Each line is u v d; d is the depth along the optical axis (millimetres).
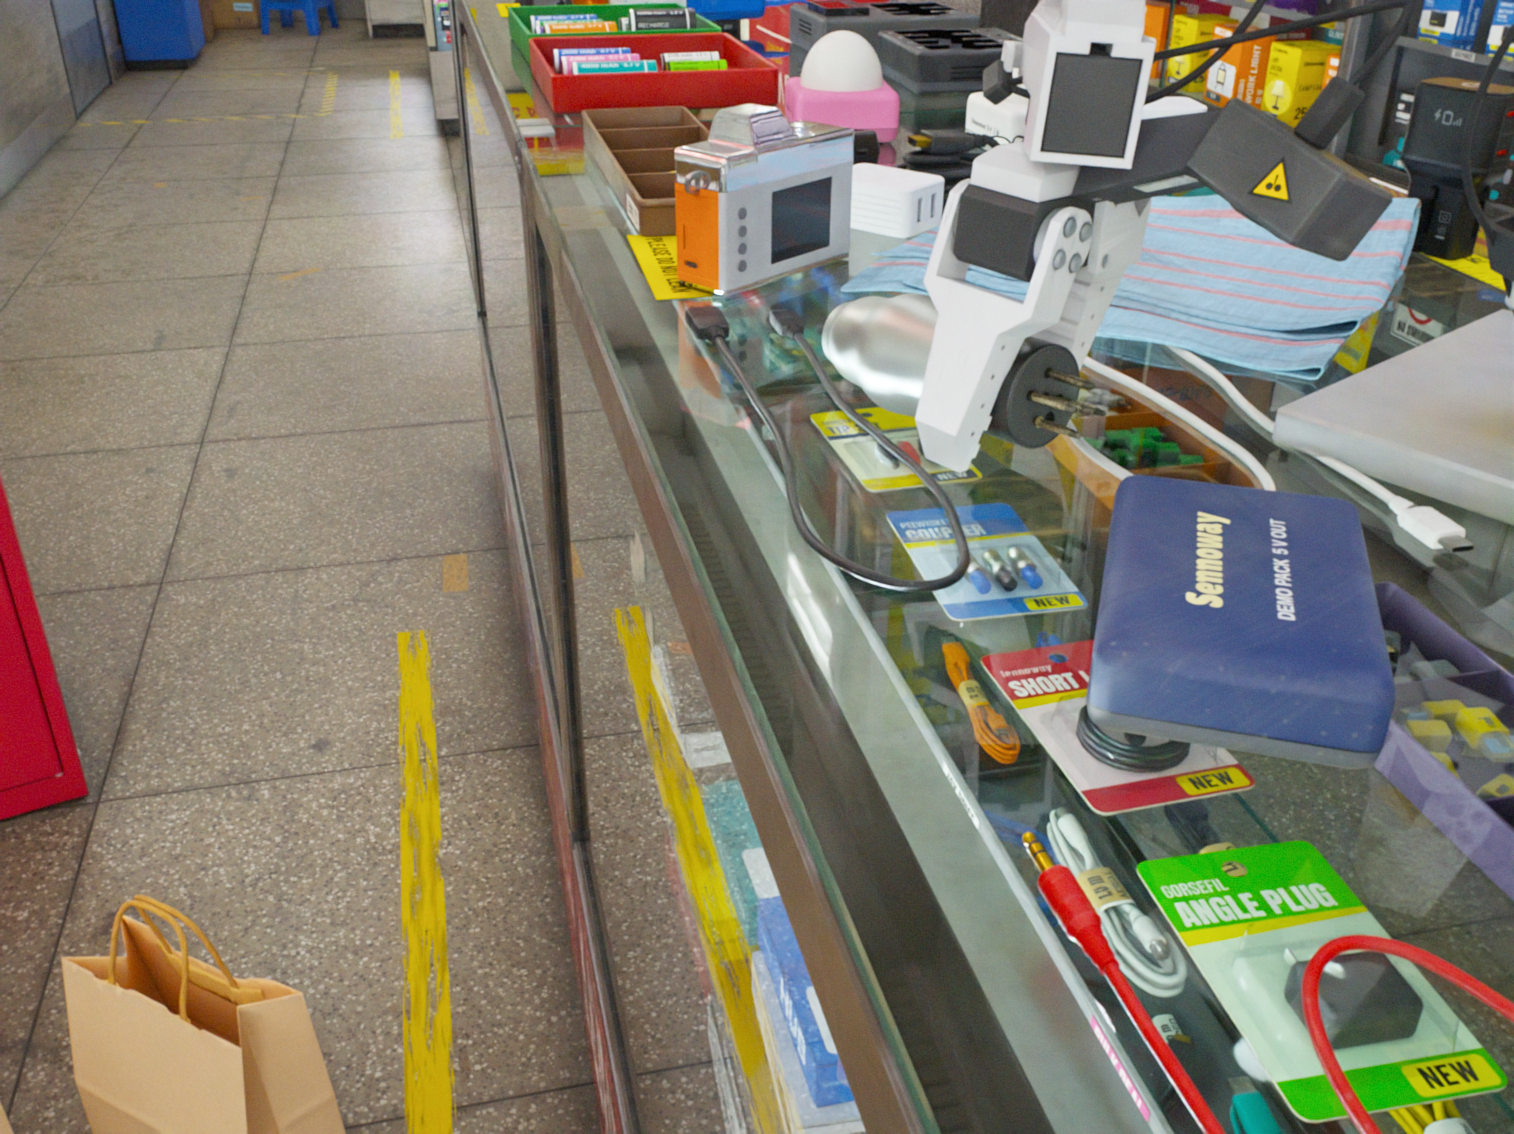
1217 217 733
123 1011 1209
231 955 1572
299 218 4384
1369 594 346
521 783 1852
